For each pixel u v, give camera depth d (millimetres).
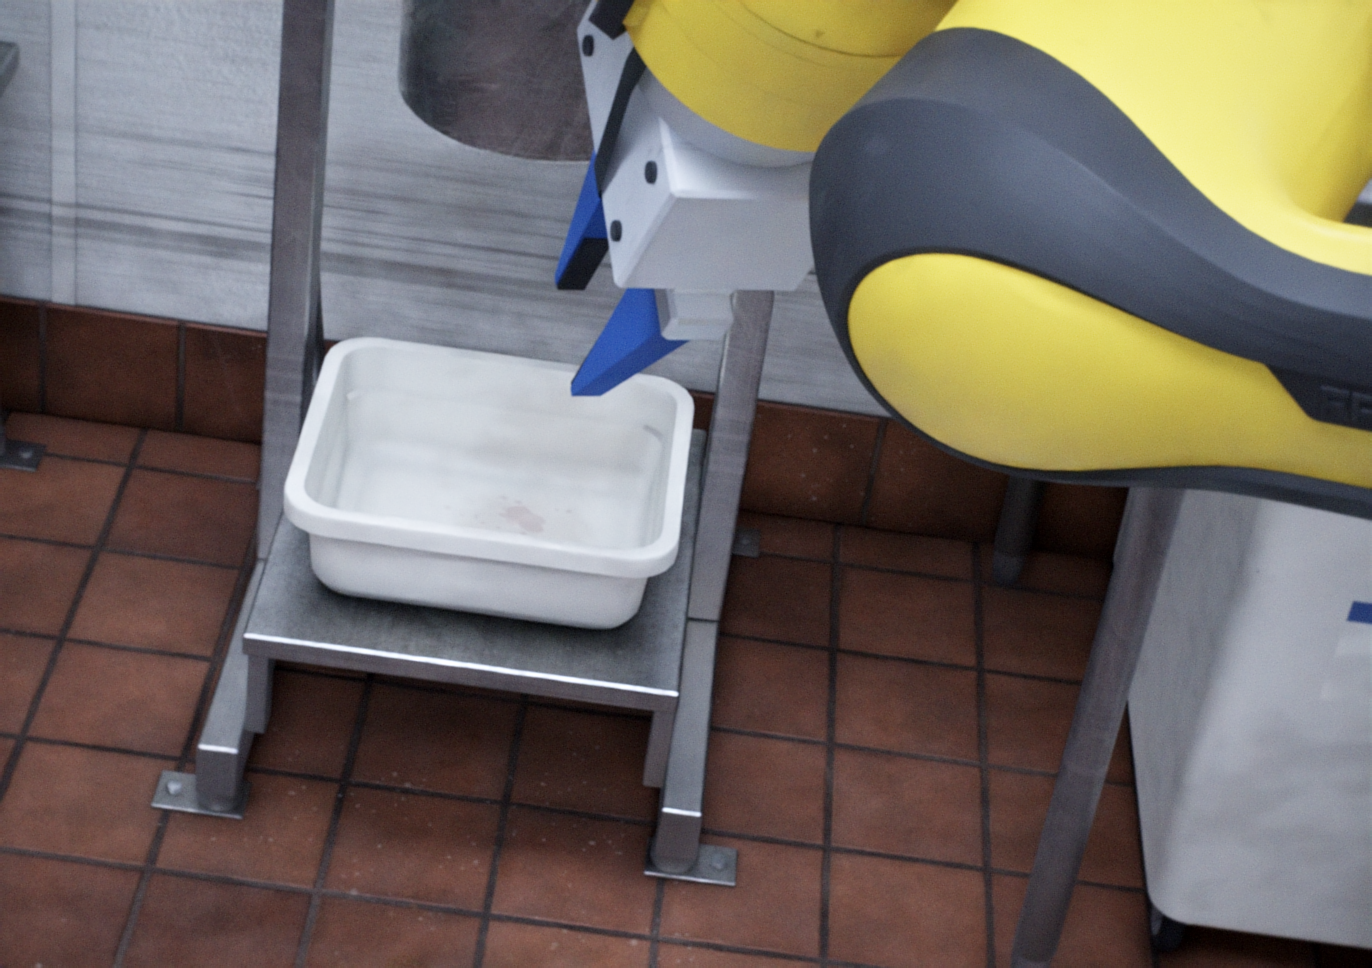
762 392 3141
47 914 2579
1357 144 592
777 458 3182
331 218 3053
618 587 2574
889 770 2884
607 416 2785
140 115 2998
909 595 3133
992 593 3155
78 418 3225
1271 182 557
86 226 3082
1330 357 536
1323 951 2738
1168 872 2583
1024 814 2853
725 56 679
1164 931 2672
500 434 2799
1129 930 2730
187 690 2858
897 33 661
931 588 3149
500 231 3047
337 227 3059
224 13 2922
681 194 723
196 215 3064
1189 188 547
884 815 2826
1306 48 578
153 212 3065
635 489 2803
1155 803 2644
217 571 3024
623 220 760
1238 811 2516
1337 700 2432
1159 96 558
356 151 3004
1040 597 3159
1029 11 575
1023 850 2808
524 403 2783
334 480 2712
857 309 580
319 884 2652
